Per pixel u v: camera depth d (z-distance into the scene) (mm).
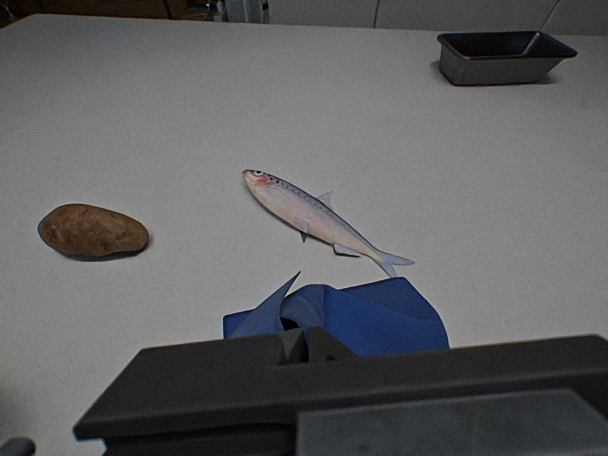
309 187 370
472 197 362
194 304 268
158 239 315
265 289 279
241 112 485
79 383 226
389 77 576
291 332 89
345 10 924
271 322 116
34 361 236
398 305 266
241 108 494
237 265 295
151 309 265
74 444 202
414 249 310
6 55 619
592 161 410
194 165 396
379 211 345
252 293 276
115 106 493
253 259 300
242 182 375
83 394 221
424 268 296
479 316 264
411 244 315
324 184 374
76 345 244
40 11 2952
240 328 183
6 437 205
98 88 532
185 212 341
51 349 242
